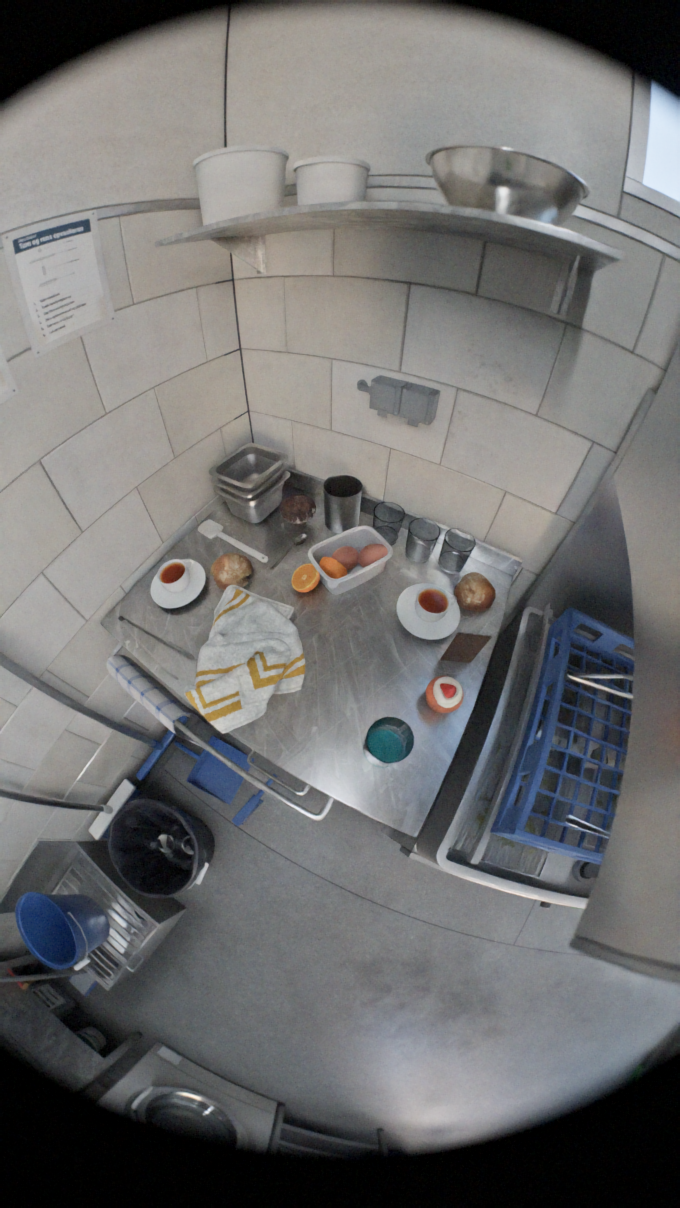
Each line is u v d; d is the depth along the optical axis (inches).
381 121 8.70
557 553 27.00
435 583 32.27
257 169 10.65
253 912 34.71
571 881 19.08
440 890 37.59
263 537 35.41
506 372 20.58
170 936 29.45
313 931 33.28
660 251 7.95
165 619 28.83
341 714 24.42
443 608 27.93
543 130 5.49
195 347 25.26
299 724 23.82
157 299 19.04
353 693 25.49
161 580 28.85
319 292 22.24
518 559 31.43
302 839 43.40
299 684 25.53
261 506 34.85
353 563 31.62
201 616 29.24
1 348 10.78
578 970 22.18
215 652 25.61
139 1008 17.48
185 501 34.04
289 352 28.31
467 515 32.14
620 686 30.80
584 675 25.06
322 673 26.46
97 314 15.53
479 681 26.10
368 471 34.65
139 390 22.71
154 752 42.73
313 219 12.67
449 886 37.91
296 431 35.37
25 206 5.65
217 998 22.76
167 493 31.20
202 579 30.97
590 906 4.89
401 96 6.48
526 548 30.89
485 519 31.30
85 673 28.55
